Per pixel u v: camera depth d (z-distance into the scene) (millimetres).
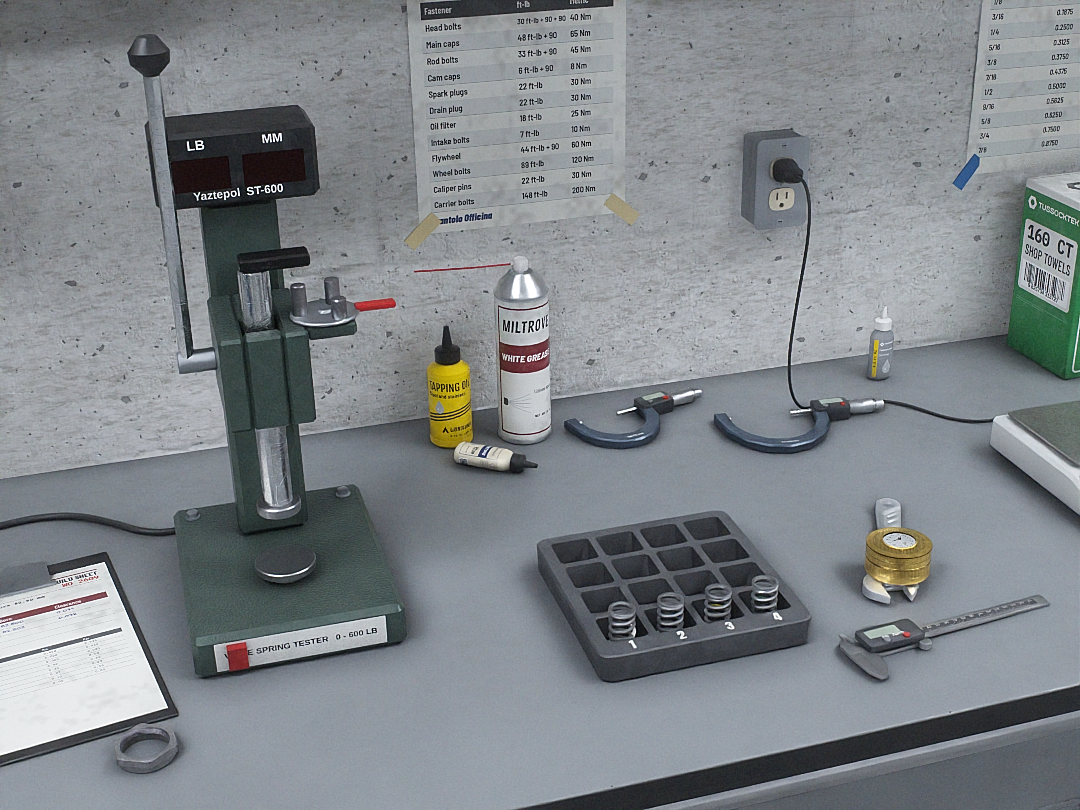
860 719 1267
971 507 1600
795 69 1790
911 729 1263
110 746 1253
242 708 1299
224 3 1565
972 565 1491
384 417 1826
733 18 1739
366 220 1713
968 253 1975
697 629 1344
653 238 1830
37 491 1677
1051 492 1605
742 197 1836
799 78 1796
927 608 1421
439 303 1783
